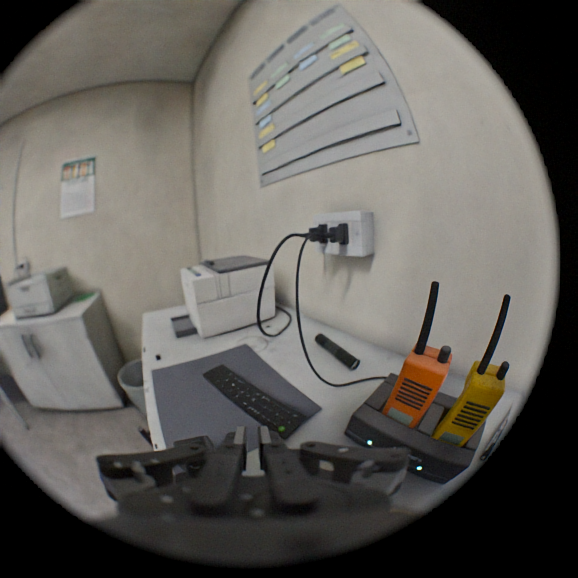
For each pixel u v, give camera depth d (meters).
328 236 0.301
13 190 0.625
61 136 0.799
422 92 0.143
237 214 0.844
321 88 0.326
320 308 0.491
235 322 0.487
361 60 0.201
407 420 0.107
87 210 1.046
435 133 0.163
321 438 0.165
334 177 0.385
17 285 0.524
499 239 0.104
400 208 0.269
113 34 0.350
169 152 1.294
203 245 1.422
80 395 0.681
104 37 0.332
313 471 0.053
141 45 0.592
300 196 0.494
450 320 0.194
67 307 0.805
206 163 1.129
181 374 0.318
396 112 0.203
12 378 0.526
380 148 0.267
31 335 0.536
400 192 0.261
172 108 1.227
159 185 1.300
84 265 1.083
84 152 0.954
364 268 0.360
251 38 0.462
